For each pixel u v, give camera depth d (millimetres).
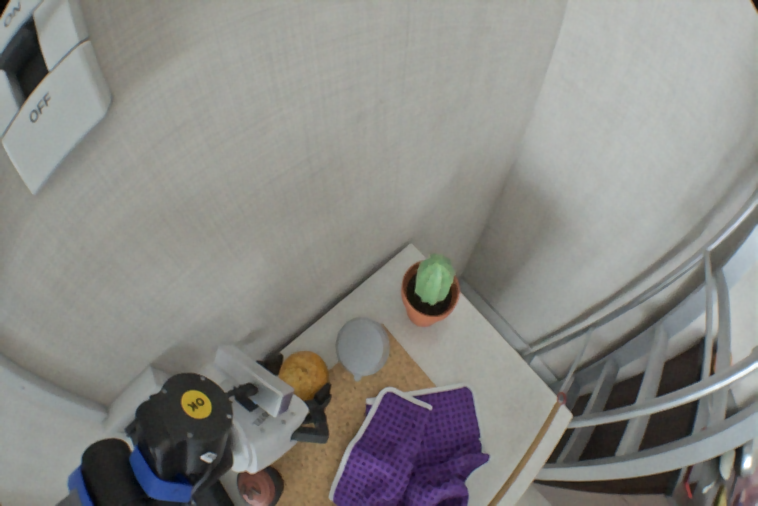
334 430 342
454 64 277
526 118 582
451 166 452
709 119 188
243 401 231
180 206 164
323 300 428
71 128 56
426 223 536
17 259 54
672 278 370
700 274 331
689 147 266
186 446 123
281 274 309
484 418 353
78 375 133
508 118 499
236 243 230
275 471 296
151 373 210
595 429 654
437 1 194
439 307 375
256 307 311
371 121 256
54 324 98
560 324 880
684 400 176
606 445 536
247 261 254
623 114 384
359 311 435
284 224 263
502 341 412
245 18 114
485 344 410
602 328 708
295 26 141
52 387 99
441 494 258
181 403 139
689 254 353
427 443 329
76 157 79
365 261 448
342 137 244
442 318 361
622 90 356
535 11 295
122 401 187
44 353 91
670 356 474
